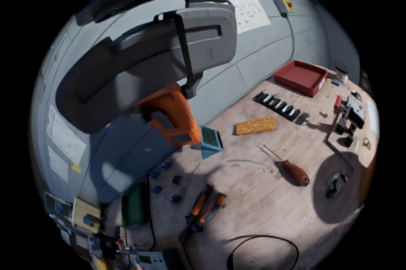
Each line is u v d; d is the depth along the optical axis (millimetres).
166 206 300
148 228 267
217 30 76
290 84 291
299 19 219
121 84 69
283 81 317
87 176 354
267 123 273
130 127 344
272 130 267
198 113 412
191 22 57
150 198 357
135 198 399
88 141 288
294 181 164
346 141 90
